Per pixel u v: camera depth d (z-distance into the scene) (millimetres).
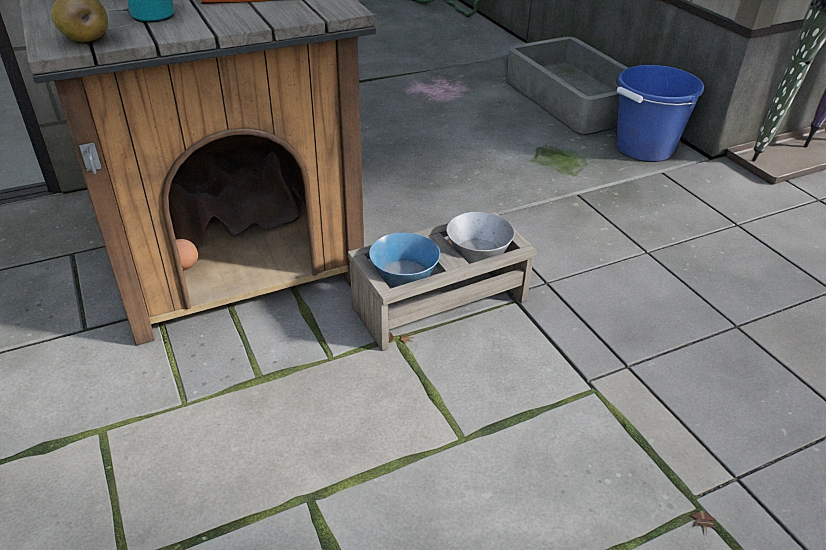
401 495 1237
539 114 2407
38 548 1151
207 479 1257
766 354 1524
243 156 1928
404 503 1225
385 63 2729
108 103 1212
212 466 1278
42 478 1254
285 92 1338
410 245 1554
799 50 1908
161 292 1471
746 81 2056
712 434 1352
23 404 1383
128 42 1153
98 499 1222
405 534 1179
